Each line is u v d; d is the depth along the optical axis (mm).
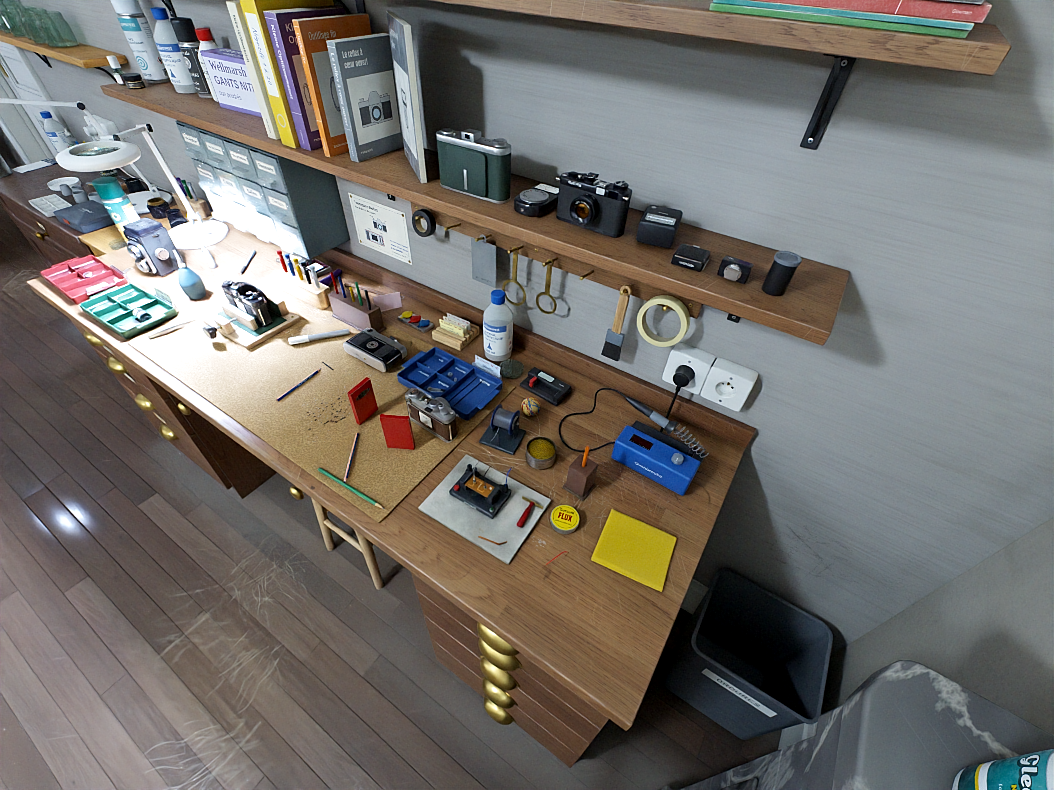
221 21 1169
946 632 877
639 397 1088
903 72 570
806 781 562
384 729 1264
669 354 999
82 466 1818
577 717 855
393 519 850
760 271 707
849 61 587
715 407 1012
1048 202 565
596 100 785
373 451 953
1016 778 341
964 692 447
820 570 1115
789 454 976
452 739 1255
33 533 1616
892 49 428
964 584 892
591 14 544
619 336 977
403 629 1446
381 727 1267
